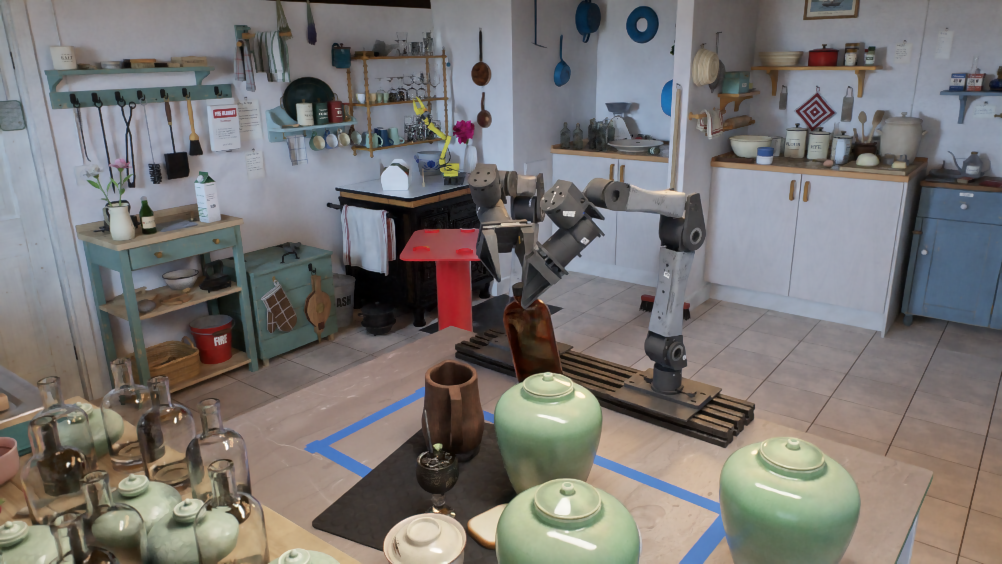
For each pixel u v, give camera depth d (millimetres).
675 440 1541
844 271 3995
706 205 4357
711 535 1239
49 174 3080
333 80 4194
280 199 4043
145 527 991
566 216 1318
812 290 4128
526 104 4650
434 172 4681
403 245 4121
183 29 3444
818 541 1000
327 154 4251
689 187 4106
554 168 4996
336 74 4204
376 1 4361
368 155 4507
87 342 3326
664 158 4456
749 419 1596
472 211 4421
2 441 1210
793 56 4274
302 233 4206
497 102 4599
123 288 3089
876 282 3908
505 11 4389
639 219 4692
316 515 1311
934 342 3894
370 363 1949
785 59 4290
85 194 3222
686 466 1445
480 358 1921
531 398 1265
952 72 3959
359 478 1423
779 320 4242
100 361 3402
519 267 1828
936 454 2834
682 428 1560
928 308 4003
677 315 1570
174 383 3368
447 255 2847
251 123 3809
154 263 3146
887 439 2946
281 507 1336
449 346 2052
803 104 4453
